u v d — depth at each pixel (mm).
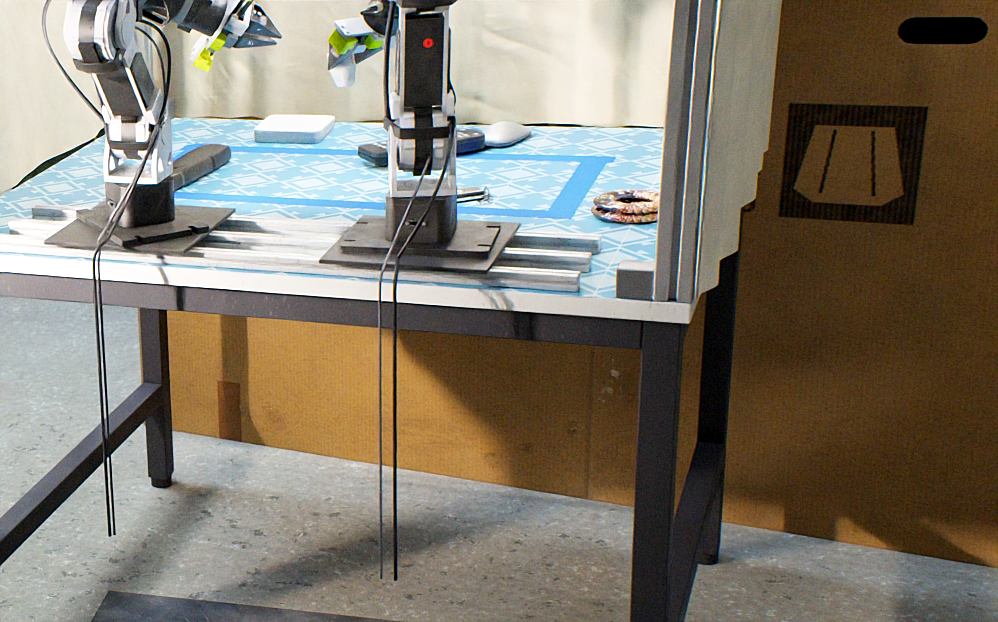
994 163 2655
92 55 2161
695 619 2738
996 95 2626
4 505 3289
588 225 2299
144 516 3201
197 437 3532
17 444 3563
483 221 2232
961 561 2864
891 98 2695
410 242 2169
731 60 1947
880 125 2713
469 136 2686
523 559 2951
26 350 4096
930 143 2688
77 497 3299
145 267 2279
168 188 2325
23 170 2766
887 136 2714
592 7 2743
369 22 2364
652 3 2710
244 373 3436
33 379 3911
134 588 2941
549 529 3049
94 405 3736
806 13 2716
